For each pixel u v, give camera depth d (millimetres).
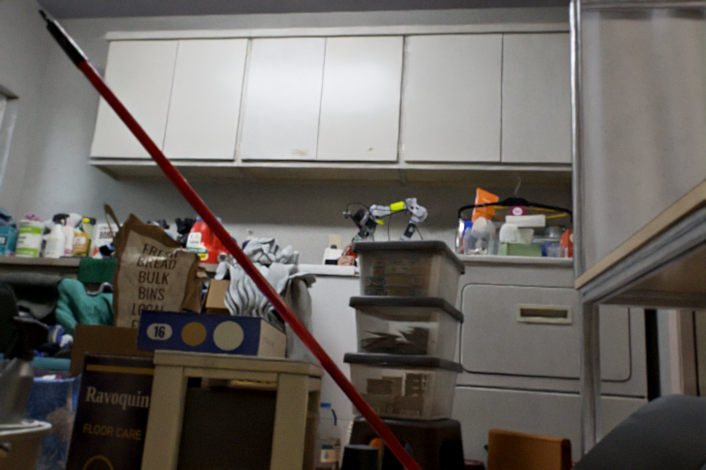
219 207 3802
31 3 4061
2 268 3227
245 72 3643
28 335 1238
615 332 2351
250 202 3781
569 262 2431
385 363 1827
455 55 3456
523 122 3310
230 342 959
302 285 2570
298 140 3470
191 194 1149
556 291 2417
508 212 3543
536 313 2433
